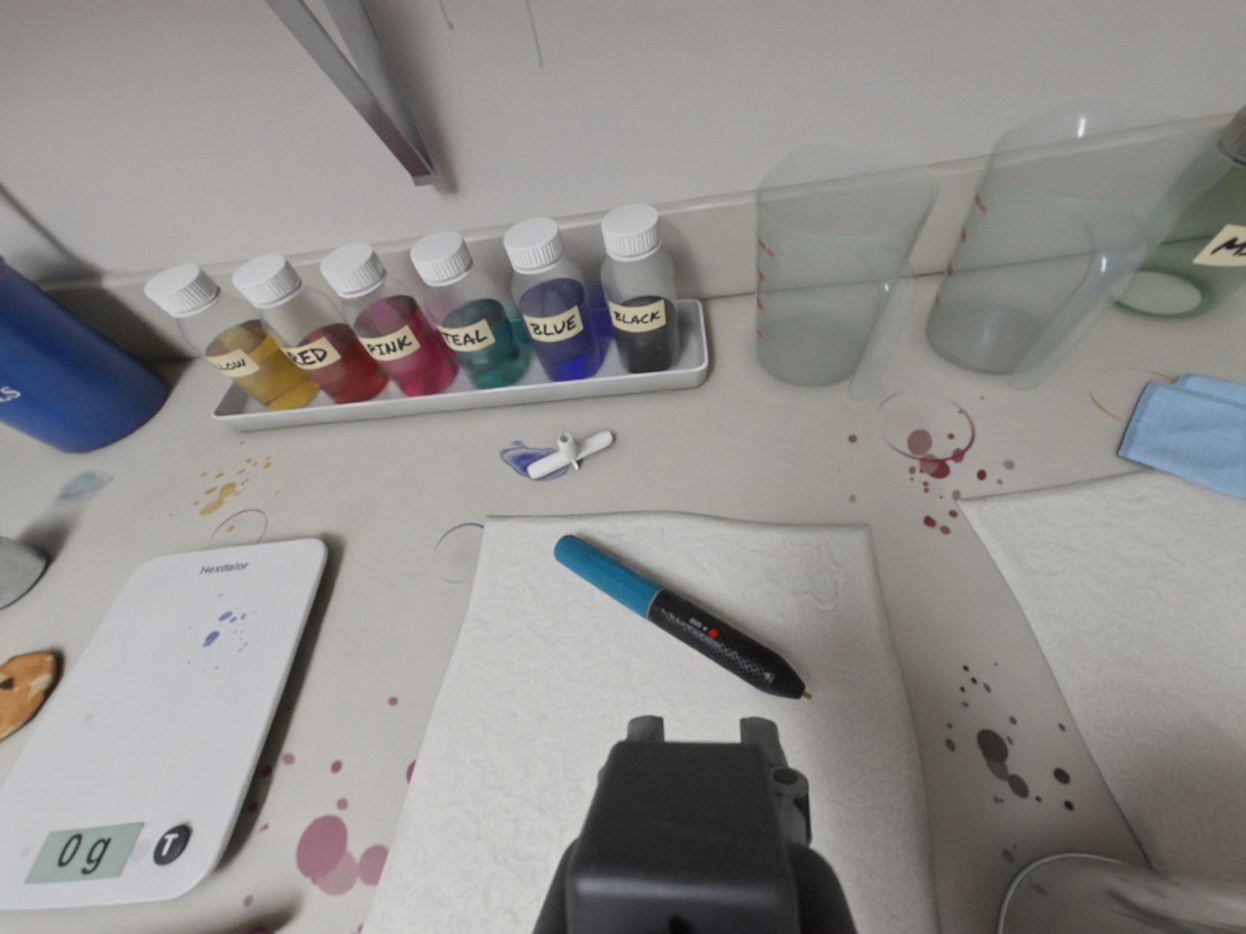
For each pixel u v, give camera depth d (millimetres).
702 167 420
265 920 274
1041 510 336
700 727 293
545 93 377
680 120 391
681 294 505
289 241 479
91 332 491
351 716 327
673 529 368
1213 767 253
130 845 288
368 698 332
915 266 476
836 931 78
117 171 431
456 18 342
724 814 74
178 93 383
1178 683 274
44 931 287
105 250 492
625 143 405
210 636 354
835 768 272
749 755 90
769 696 297
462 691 324
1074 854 240
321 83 374
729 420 419
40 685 366
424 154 392
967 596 313
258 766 318
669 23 343
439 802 290
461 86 374
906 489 360
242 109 390
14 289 438
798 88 374
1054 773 259
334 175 428
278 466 466
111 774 312
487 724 311
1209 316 408
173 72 372
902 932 235
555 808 281
